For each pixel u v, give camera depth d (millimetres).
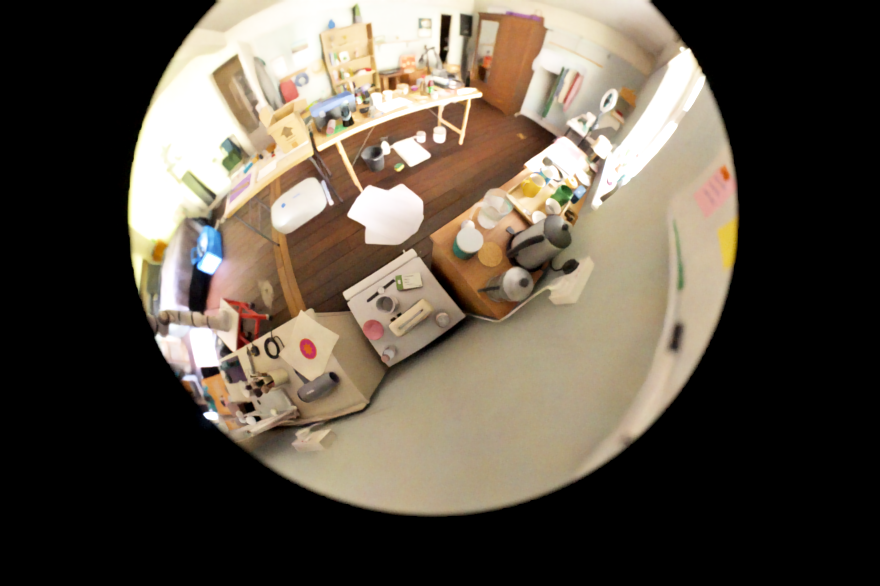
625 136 728
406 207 1599
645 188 244
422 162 1925
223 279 958
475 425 125
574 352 153
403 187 1721
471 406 183
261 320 885
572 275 335
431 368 483
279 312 981
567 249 590
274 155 955
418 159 1888
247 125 2624
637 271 148
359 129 1116
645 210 209
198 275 681
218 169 1291
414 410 239
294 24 764
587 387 75
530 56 1694
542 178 678
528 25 1189
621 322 114
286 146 854
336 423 212
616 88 1063
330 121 1050
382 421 213
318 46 1313
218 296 820
